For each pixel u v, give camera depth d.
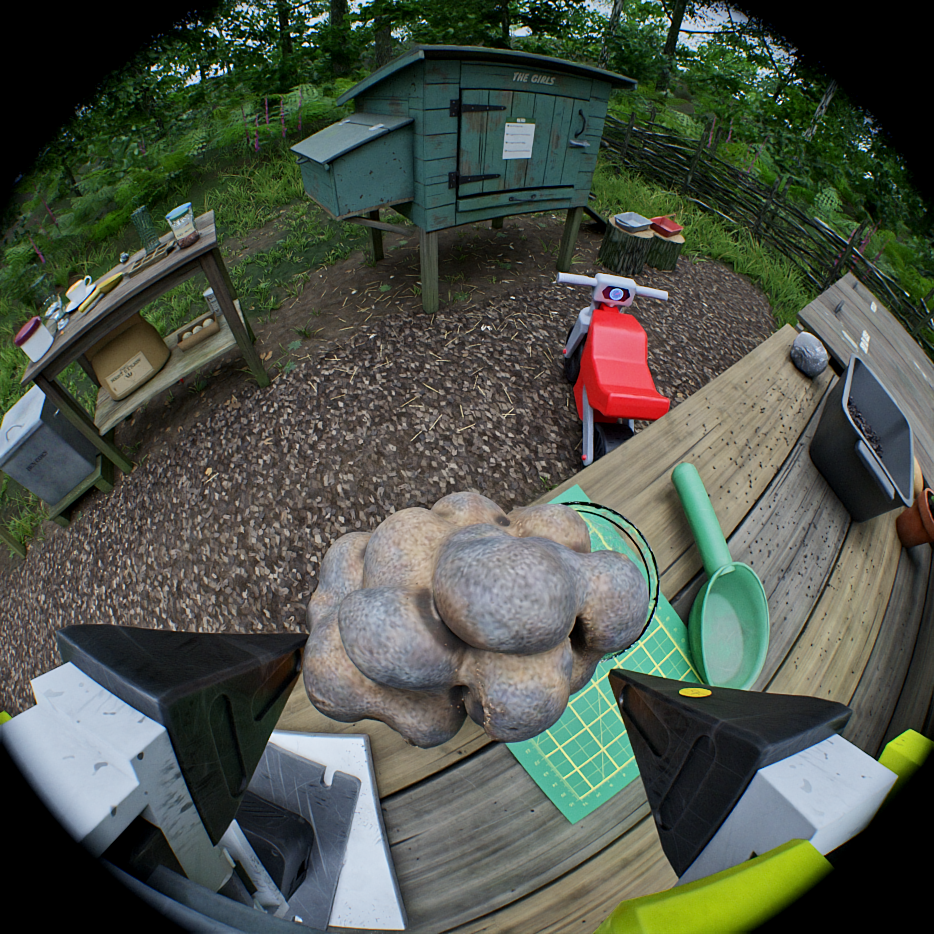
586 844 0.181
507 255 2.047
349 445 1.352
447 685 0.062
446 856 0.178
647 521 0.322
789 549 0.308
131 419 1.390
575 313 1.787
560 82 0.889
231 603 1.043
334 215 1.150
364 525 1.208
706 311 1.946
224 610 1.029
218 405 1.433
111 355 0.944
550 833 0.189
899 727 0.160
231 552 1.129
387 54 4.833
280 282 1.892
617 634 0.064
